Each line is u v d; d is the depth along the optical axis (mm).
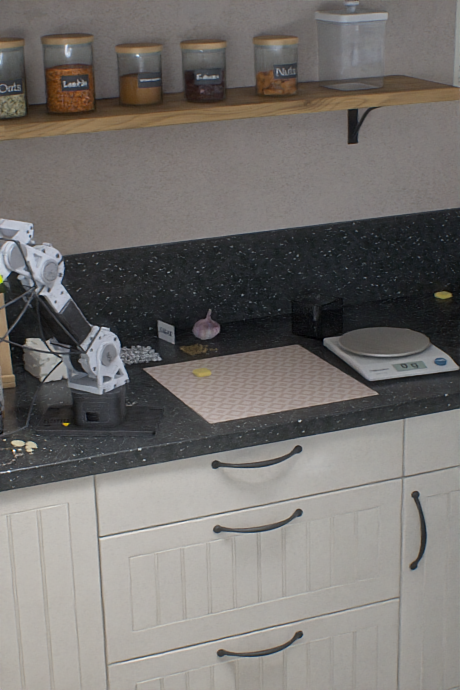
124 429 2482
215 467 2513
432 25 3099
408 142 3165
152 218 2981
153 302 3024
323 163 3098
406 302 3222
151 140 2927
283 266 3120
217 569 2588
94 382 2500
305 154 3074
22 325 2924
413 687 2862
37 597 2460
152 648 2586
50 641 2498
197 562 2567
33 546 2427
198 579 2579
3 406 2574
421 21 3086
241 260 3075
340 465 2624
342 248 3164
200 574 2577
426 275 3273
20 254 2237
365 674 2802
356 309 3179
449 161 3222
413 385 2692
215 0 2888
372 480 2663
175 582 2561
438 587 2806
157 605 2562
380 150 3143
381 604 2763
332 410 2576
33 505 2403
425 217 3224
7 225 2276
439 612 2827
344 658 2768
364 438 2627
